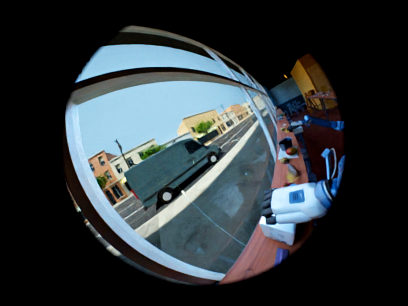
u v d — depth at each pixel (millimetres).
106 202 137
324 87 1222
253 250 226
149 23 349
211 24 814
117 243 81
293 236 120
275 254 144
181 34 606
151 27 357
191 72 424
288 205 113
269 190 232
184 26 739
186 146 4300
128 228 145
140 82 287
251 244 265
